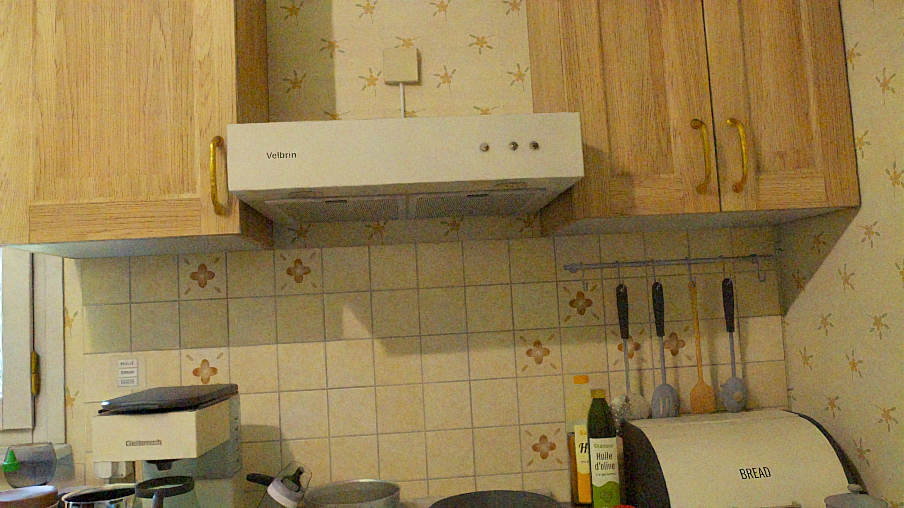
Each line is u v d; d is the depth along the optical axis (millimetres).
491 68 1688
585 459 1513
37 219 1266
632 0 1378
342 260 1620
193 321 1587
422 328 1620
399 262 1629
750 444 1402
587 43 1363
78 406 1561
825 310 1518
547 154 1206
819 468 1361
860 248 1390
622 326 1590
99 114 1290
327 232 1630
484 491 1556
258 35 1550
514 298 1640
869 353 1377
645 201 1345
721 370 1659
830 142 1380
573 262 1656
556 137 1210
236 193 1188
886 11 1279
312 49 1663
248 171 1169
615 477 1425
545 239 1656
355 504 1316
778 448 1393
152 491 1210
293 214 1423
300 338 1600
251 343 1592
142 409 1297
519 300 1640
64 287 1580
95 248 1394
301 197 1243
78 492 1404
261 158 1173
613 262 1663
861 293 1394
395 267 1627
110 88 1295
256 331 1594
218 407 1305
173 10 1316
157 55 1306
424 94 1672
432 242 1638
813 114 1388
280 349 1595
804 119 1386
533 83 1661
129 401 1195
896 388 1303
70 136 1283
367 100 1662
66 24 1299
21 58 1288
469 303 1632
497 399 1618
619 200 1342
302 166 1176
